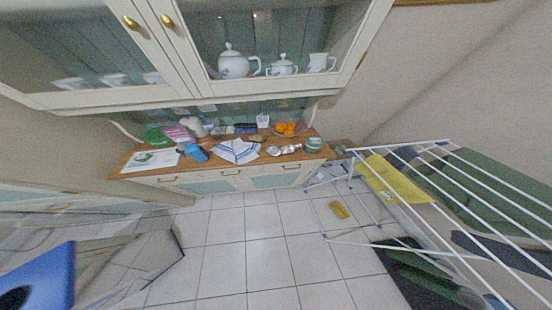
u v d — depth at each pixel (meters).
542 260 0.295
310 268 0.875
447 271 0.362
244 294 0.800
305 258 0.915
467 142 0.658
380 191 0.524
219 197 1.293
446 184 0.568
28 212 0.715
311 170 0.831
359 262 0.886
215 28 0.412
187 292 0.817
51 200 0.545
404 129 0.925
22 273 0.463
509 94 0.530
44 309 0.397
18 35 0.381
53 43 0.404
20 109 0.404
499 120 0.562
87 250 0.560
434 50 0.570
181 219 1.151
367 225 1.051
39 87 0.405
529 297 0.564
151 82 0.415
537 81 0.475
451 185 0.554
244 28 0.420
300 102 0.726
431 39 0.529
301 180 1.058
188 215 1.174
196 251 0.973
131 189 0.696
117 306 0.787
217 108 0.702
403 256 0.768
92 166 0.552
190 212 1.194
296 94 0.469
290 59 0.518
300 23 0.423
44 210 0.698
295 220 1.103
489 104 0.579
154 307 0.777
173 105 0.456
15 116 0.394
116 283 0.541
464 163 0.516
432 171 0.645
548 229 0.398
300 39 0.462
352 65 0.379
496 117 0.567
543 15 0.448
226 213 1.173
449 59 0.615
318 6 0.391
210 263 0.917
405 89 0.752
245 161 0.596
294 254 0.934
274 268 0.883
